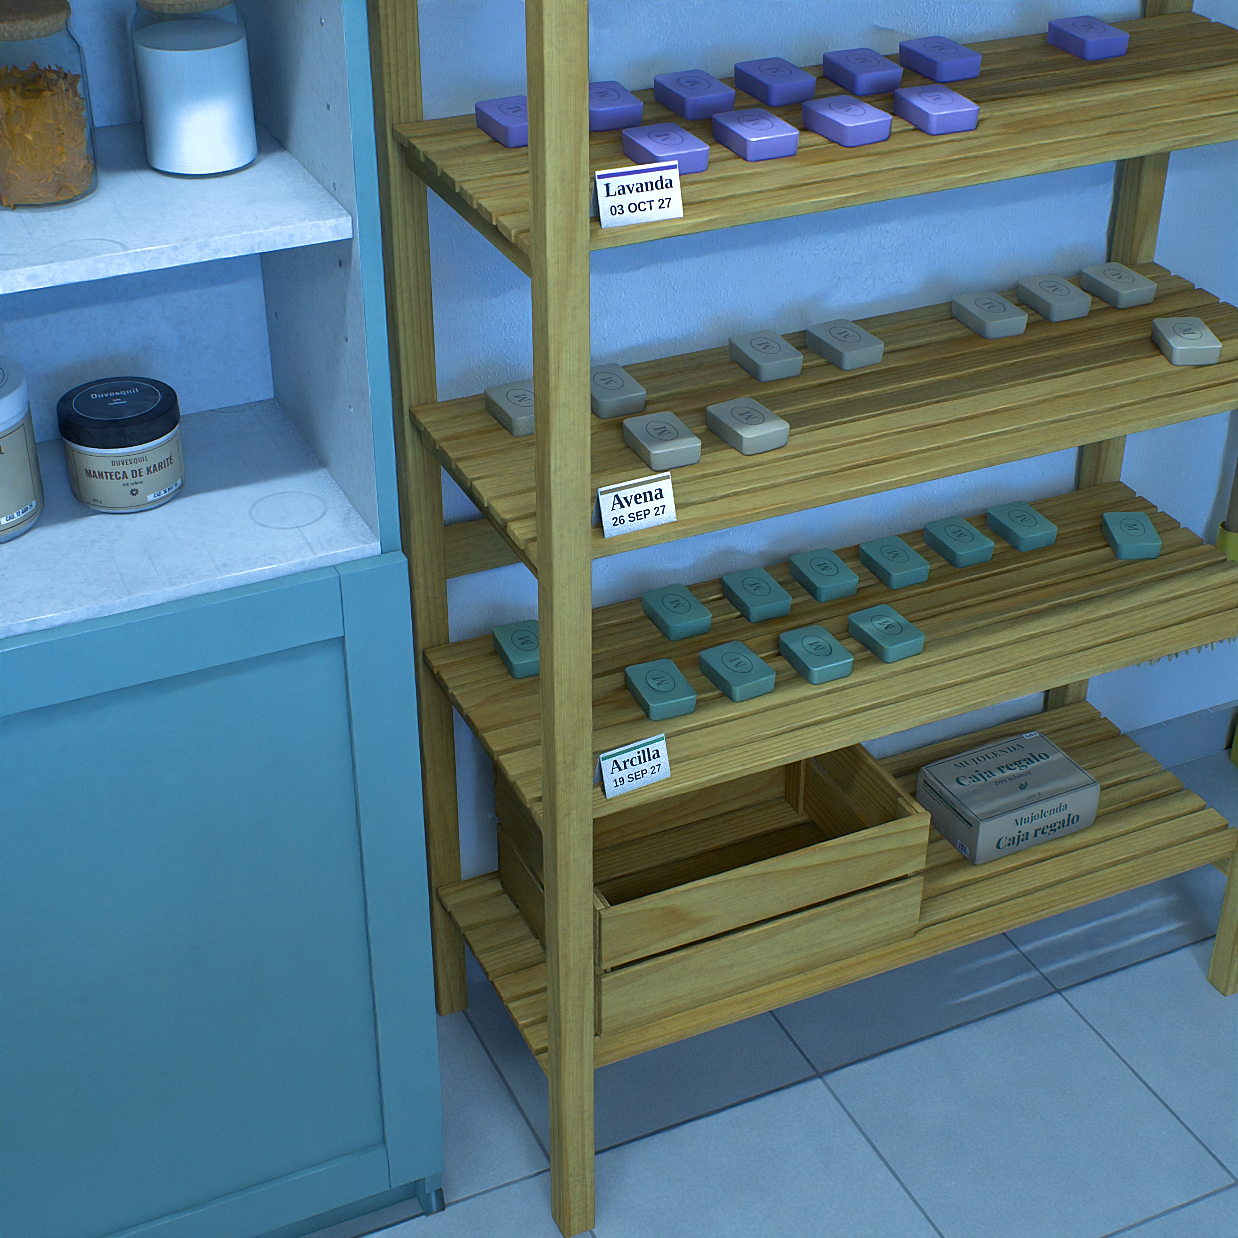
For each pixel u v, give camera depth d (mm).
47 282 1458
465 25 1833
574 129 1466
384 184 1836
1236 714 2799
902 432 1906
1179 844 2343
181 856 1731
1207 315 2132
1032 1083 2279
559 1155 2030
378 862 1819
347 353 1637
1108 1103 2253
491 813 2313
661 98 1835
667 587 2153
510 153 1727
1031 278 2159
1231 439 2539
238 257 1825
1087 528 2319
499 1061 2305
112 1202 1894
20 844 1655
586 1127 2014
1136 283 2149
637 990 2036
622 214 1581
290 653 1677
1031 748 2383
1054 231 2249
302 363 1780
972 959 2455
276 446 1822
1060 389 1977
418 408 1937
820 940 2120
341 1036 1916
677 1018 2081
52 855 1674
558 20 1419
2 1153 1807
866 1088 2271
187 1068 1852
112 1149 1861
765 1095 2261
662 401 1951
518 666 2030
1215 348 2013
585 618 1694
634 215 1585
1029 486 2427
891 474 1825
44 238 1493
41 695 1586
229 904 1780
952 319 2121
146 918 1748
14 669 1565
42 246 1480
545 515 1641
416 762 1782
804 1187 2148
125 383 1733
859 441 1888
